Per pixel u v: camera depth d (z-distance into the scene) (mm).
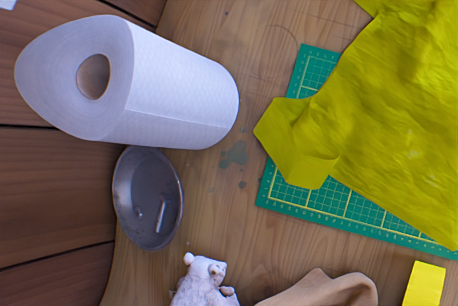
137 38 349
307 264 555
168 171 559
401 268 555
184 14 575
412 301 446
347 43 572
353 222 554
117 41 338
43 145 421
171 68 412
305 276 545
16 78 336
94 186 494
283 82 569
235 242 557
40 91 336
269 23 574
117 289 551
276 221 559
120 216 525
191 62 464
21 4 382
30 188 427
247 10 575
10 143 403
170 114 422
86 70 344
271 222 558
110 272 557
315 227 558
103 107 335
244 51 572
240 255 556
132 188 558
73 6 408
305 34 573
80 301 526
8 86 389
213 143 557
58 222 461
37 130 412
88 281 524
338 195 556
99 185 505
